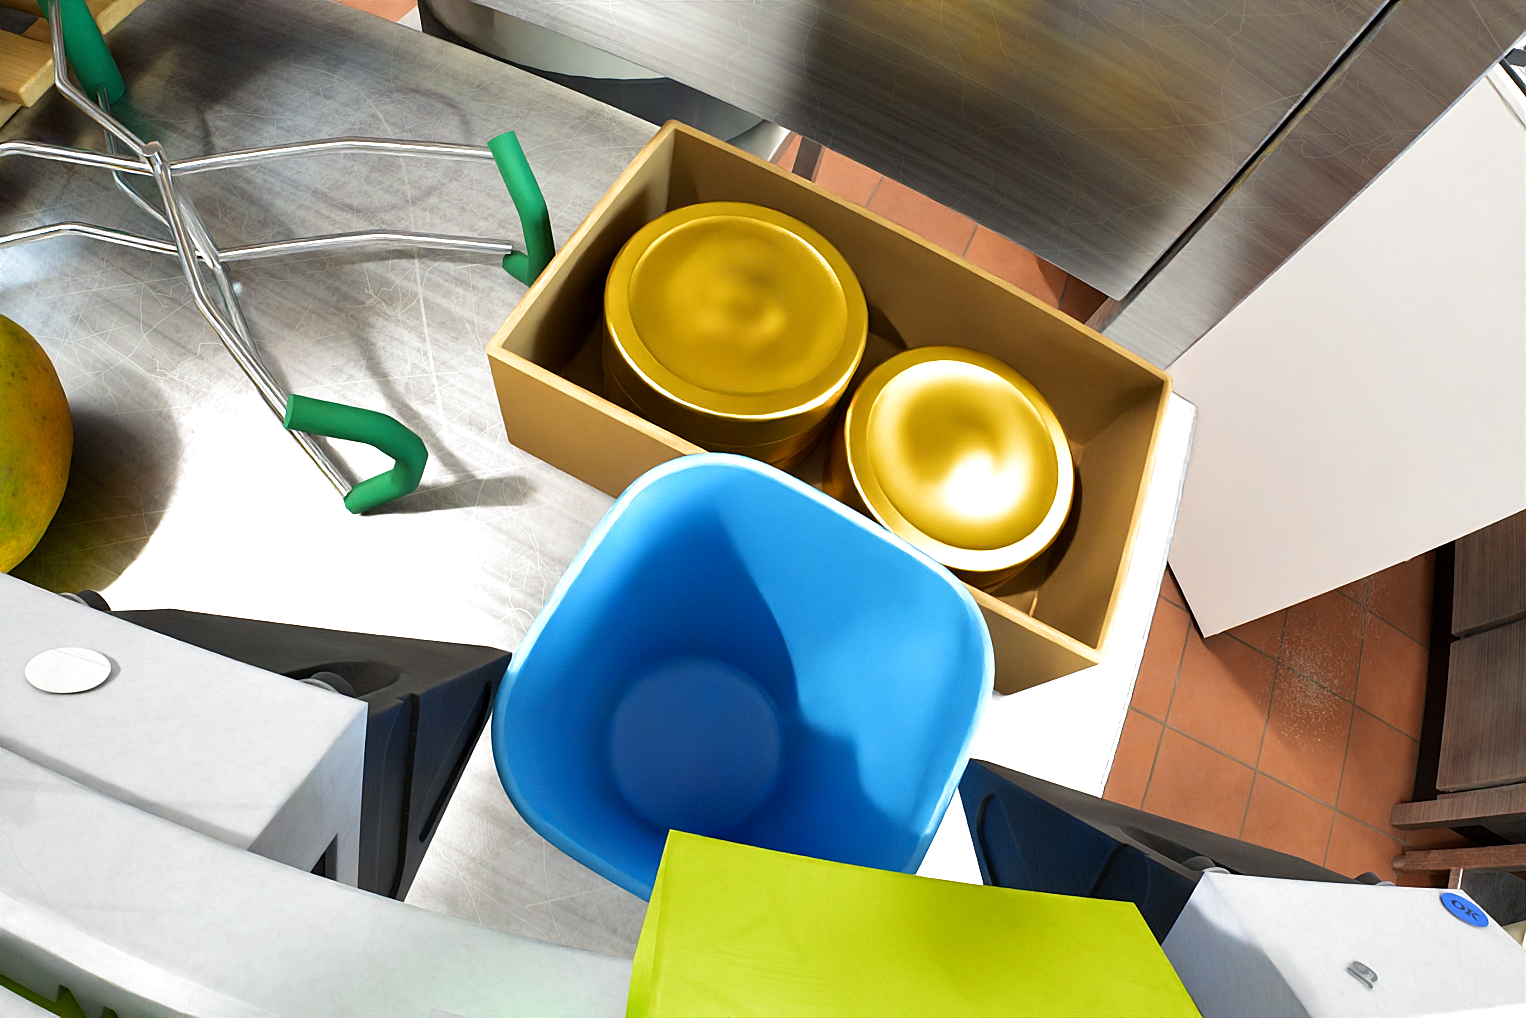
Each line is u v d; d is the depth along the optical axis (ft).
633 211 0.720
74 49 0.693
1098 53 0.619
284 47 0.861
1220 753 3.884
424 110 0.858
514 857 0.610
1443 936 0.207
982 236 4.811
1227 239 0.716
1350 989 0.176
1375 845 3.858
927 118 0.760
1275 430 3.270
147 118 0.789
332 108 0.838
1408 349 2.550
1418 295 2.444
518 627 0.677
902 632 0.465
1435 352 2.447
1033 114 0.702
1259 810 3.808
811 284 0.676
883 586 0.446
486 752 0.635
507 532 0.704
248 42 0.856
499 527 0.704
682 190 0.770
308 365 0.722
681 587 0.542
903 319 0.798
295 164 0.801
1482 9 0.419
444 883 0.591
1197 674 4.022
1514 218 2.009
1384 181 2.419
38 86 0.708
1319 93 0.550
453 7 1.814
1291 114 0.587
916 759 0.420
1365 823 3.895
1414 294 2.459
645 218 0.763
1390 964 0.189
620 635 0.536
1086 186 0.744
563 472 0.734
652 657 0.654
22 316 0.675
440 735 0.288
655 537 0.455
